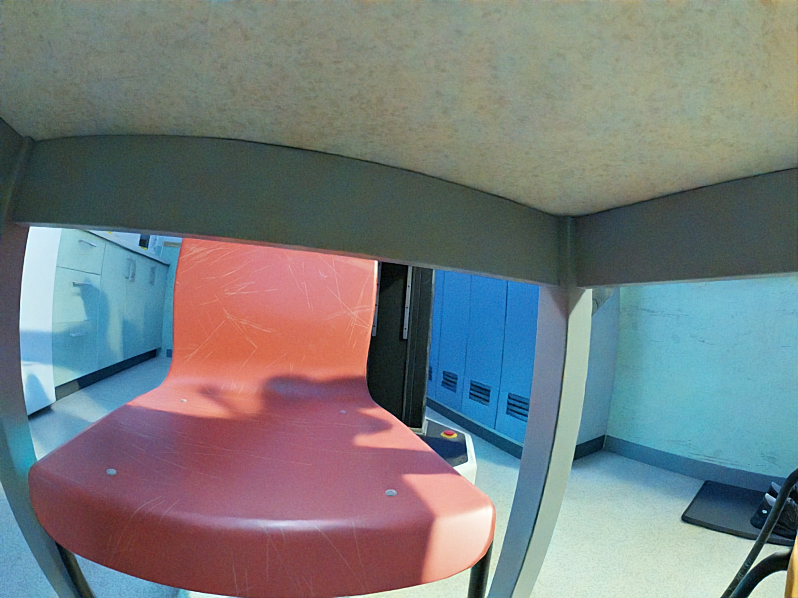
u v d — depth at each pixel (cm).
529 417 32.5
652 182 19.4
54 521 7.1
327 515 18.9
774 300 60.7
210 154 18.4
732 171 13.6
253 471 23.1
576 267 30.4
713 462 73.2
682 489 73.9
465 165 22.9
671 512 62.7
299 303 55.9
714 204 16.3
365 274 62.2
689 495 68.3
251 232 19.7
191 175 17.9
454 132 18.5
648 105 11.6
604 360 126.1
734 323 77.4
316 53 11.7
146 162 16.3
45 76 5.8
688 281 19.4
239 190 19.4
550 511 28.9
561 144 17.8
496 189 26.8
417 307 90.8
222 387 44.7
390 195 23.8
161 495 15.2
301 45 11.0
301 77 13.4
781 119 6.5
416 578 15.6
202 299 49.1
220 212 18.8
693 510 58.4
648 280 22.4
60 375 82.8
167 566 10.5
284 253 57.1
